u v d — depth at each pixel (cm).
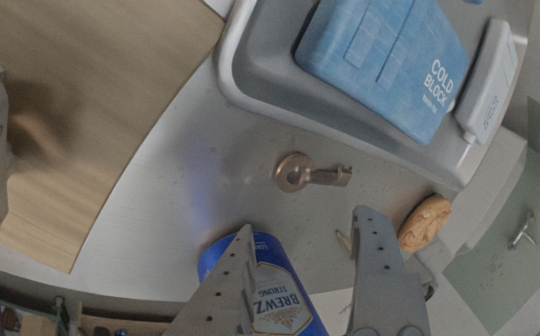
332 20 8.7
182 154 12.7
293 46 11.2
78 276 14.8
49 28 6.3
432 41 10.2
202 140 12.6
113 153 10.0
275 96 10.6
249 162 14.3
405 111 12.2
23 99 7.2
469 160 23.0
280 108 10.1
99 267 15.0
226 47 8.1
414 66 10.7
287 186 15.3
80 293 140.2
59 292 133.6
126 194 12.8
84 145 9.3
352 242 9.5
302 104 11.5
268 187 15.8
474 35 14.4
